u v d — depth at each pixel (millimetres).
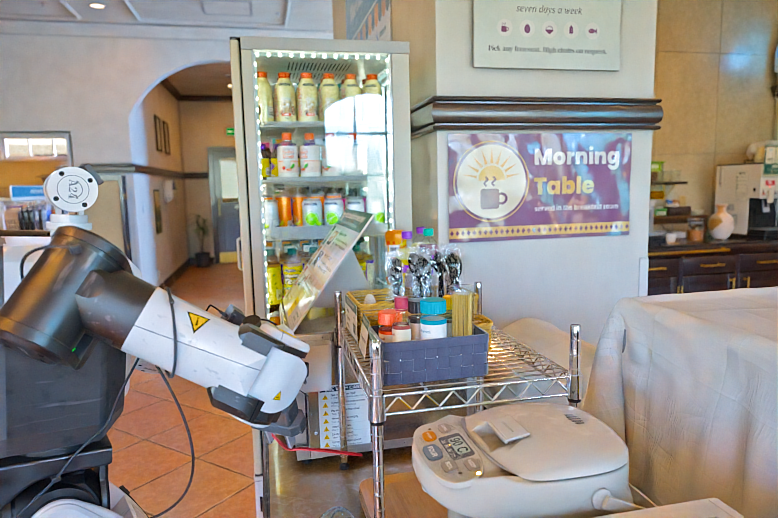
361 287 1597
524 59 1878
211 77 8726
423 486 768
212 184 10615
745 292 1243
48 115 6184
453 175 1886
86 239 687
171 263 8599
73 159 6290
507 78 1892
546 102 1924
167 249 8429
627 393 1191
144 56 6322
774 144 4325
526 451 756
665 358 1057
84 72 6210
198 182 10570
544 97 1909
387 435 1439
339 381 1356
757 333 921
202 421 3482
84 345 717
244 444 3156
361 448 1427
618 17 1934
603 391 1192
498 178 1925
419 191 2109
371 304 1168
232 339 736
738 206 4314
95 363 824
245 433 3300
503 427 815
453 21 1828
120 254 713
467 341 966
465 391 1472
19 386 776
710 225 4202
